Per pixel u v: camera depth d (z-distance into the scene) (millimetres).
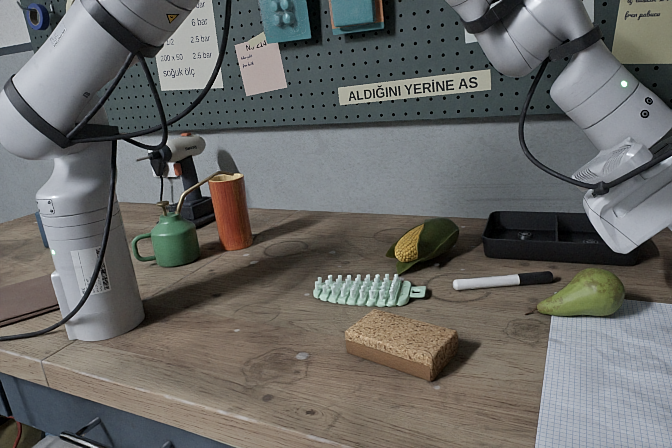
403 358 507
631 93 494
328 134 1065
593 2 764
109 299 635
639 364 489
